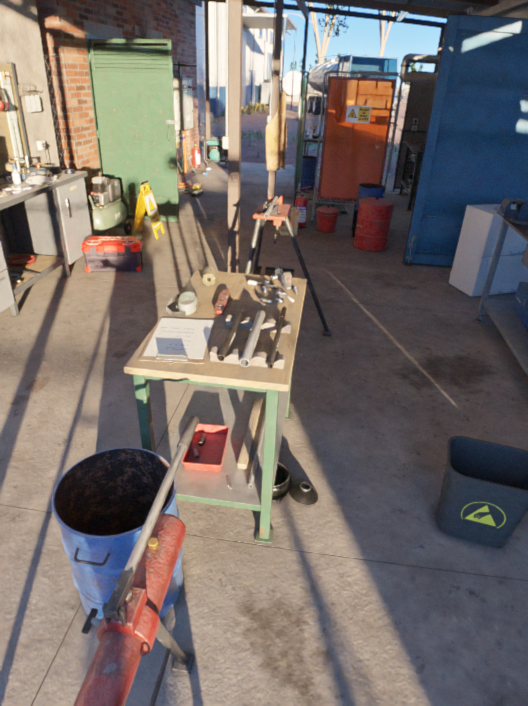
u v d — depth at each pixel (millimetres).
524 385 3081
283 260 5009
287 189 8213
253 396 2530
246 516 2085
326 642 1618
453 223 4826
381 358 3318
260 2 8968
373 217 5194
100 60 5357
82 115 5373
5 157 4116
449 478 1893
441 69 4141
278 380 1556
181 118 8009
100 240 4492
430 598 1772
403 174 8095
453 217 4797
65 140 5282
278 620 1682
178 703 1436
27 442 2439
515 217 3294
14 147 4202
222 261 4914
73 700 1427
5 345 3285
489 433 2640
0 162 4059
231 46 3218
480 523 1923
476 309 4107
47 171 4422
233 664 1545
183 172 9053
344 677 1520
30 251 4364
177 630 1636
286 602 1743
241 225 6121
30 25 4258
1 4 3848
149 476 1737
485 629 1669
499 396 2961
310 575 1844
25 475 2239
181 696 1454
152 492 1777
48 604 1694
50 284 4244
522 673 1537
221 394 2535
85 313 3761
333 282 4521
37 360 3131
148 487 1771
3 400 2739
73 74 5080
